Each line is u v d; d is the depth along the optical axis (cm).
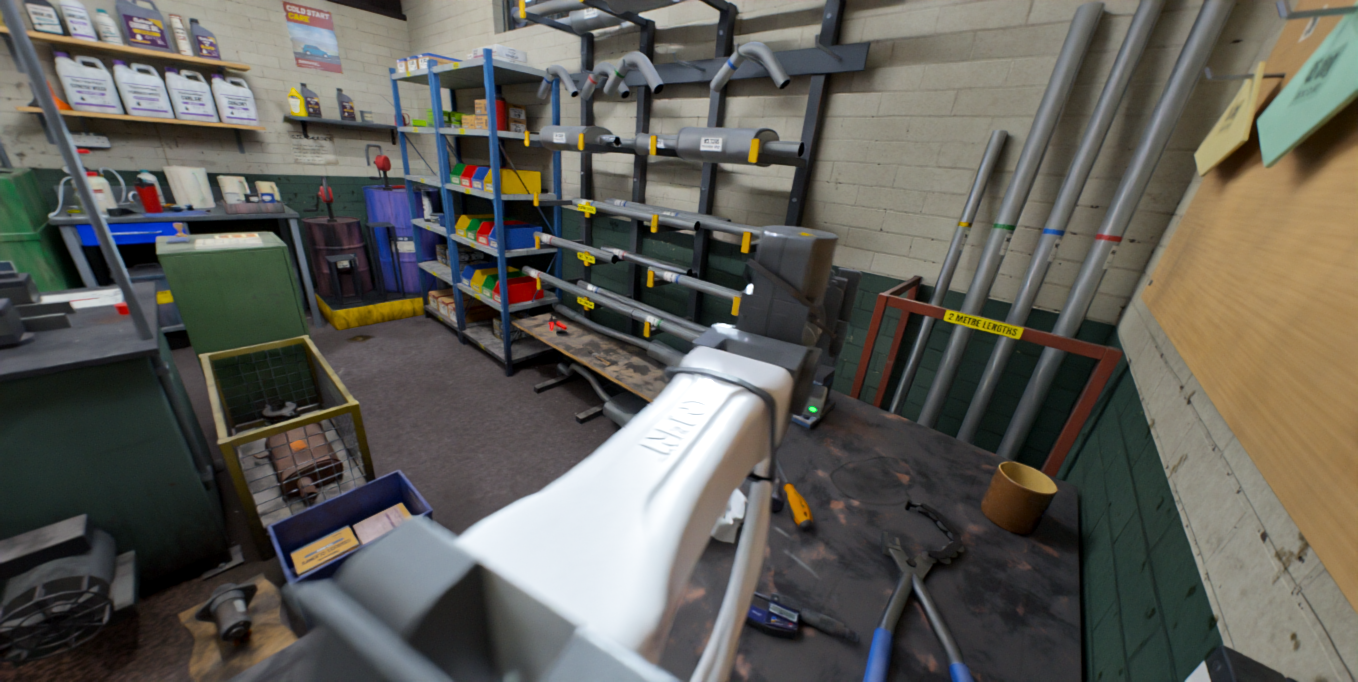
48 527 112.4
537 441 229.1
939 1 128.9
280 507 162.9
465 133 251.9
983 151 130.1
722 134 150.9
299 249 315.7
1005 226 121.1
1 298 126.8
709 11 179.2
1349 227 27.7
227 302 187.3
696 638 53.3
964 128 131.9
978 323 106.6
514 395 270.0
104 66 265.7
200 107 284.2
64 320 125.0
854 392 132.0
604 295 234.9
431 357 309.0
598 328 264.0
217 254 180.4
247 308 192.8
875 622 57.0
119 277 115.6
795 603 56.5
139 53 260.9
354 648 10.3
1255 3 93.4
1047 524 76.3
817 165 164.2
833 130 157.4
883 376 161.7
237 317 191.3
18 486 111.1
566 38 240.5
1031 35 117.5
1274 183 40.8
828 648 53.4
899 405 145.7
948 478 86.1
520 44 269.6
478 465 208.4
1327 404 23.4
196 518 140.1
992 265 124.0
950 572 65.3
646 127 212.8
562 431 239.0
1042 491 74.3
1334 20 42.9
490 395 267.9
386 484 168.4
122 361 117.5
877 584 62.4
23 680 116.4
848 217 161.0
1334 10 33.1
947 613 59.0
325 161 357.0
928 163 140.2
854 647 53.8
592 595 11.1
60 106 250.4
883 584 62.5
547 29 249.4
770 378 23.4
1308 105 33.7
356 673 10.2
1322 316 26.7
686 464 16.5
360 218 387.6
